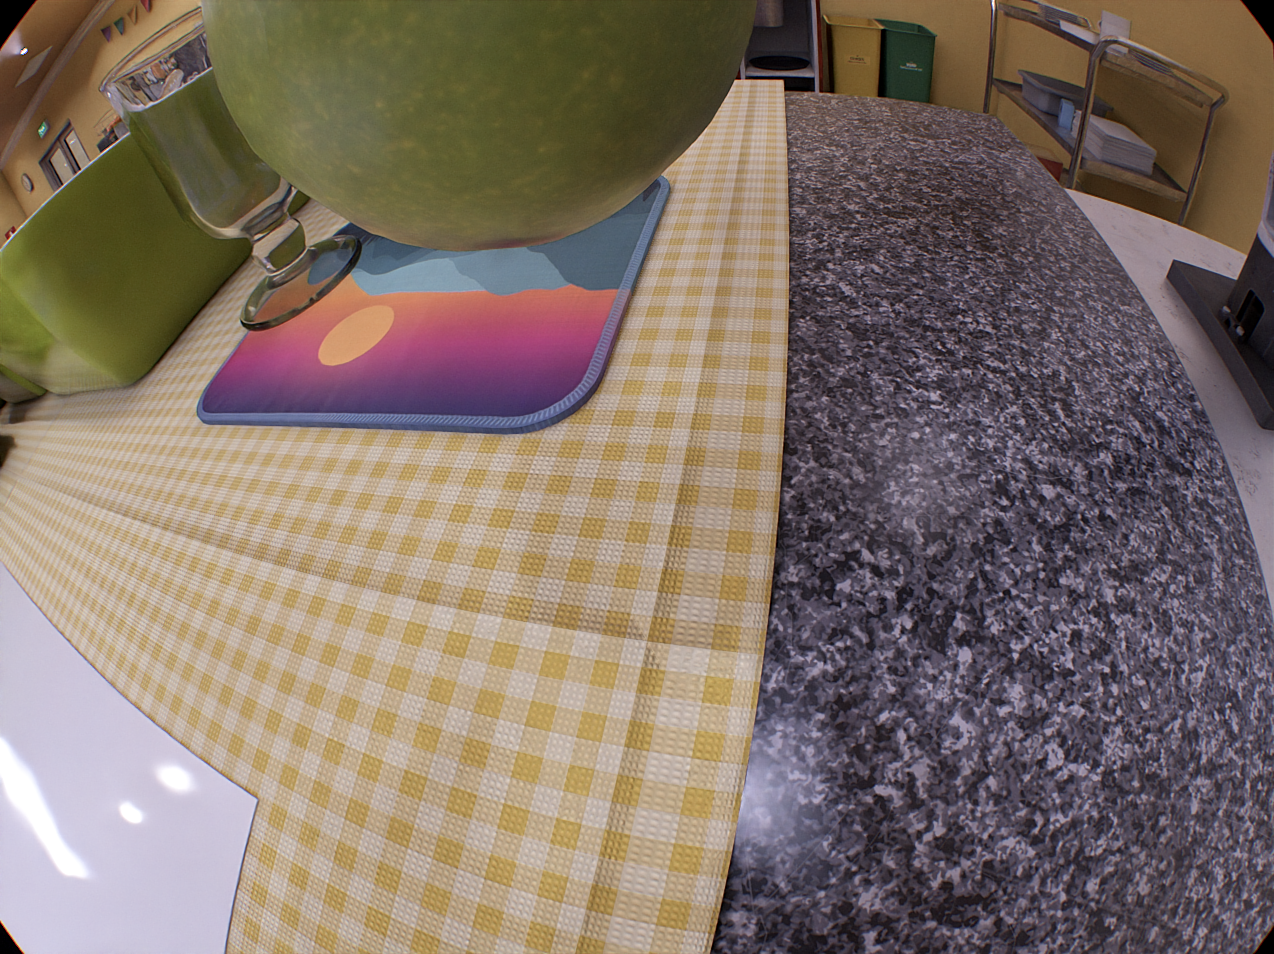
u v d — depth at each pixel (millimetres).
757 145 230
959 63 2076
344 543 130
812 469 122
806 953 67
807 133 239
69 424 229
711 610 106
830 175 206
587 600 111
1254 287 164
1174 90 630
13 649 127
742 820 83
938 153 216
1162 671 77
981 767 79
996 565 101
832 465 122
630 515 121
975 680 89
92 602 135
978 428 121
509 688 103
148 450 179
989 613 95
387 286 198
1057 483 108
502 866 82
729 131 246
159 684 112
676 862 79
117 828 84
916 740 85
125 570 140
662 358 149
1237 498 91
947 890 67
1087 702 79
